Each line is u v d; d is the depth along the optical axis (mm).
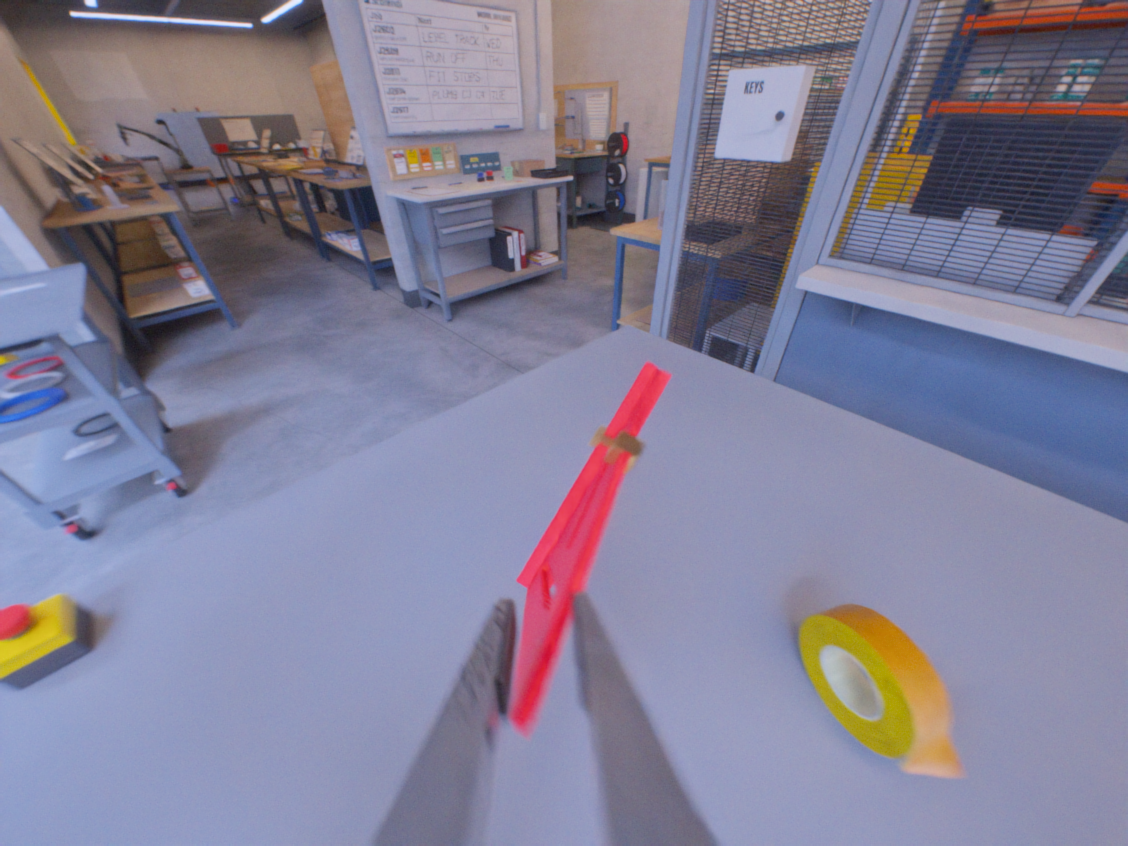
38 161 3248
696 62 1143
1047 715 413
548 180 3140
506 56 2952
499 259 3463
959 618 497
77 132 8308
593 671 95
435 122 2820
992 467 1066
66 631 454
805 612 507
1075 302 834
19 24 7274
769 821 356
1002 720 411
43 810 362
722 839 348
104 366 1600
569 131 5693
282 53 9947
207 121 6467
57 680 451
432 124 2813
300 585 545
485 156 3192
